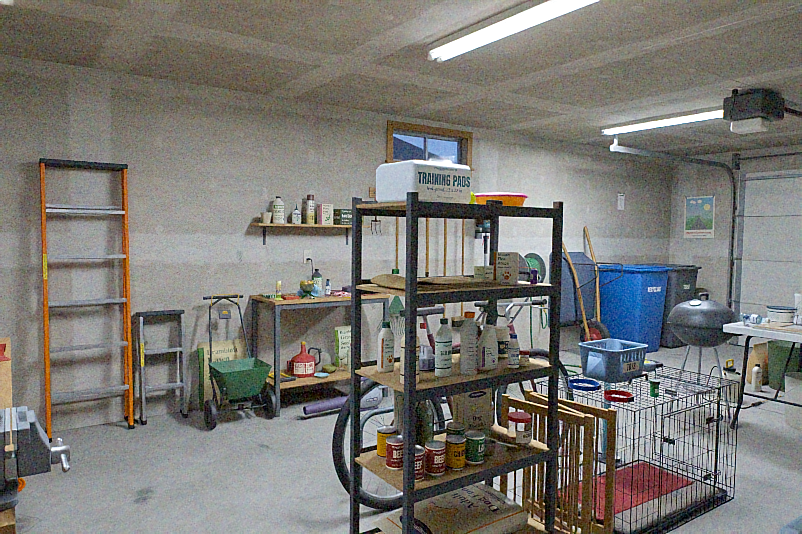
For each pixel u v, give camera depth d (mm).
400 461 2121
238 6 2752
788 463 3421
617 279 6623
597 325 6318
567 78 3941
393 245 5287
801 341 3583
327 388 4952
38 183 3691
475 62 3600
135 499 2861
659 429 3999
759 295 6920
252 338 4522
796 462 3438
